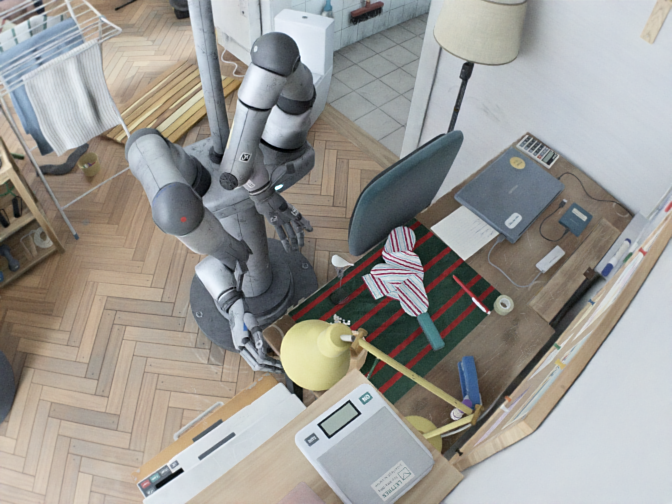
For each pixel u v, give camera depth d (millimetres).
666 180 1295
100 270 2061
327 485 565
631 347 350
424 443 600
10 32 1590
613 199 1466
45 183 1989
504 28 1219
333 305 1206
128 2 3388
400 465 562
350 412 601
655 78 1149
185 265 2102
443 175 1402
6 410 1636
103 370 1806
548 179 1464
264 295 1884
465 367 1083
